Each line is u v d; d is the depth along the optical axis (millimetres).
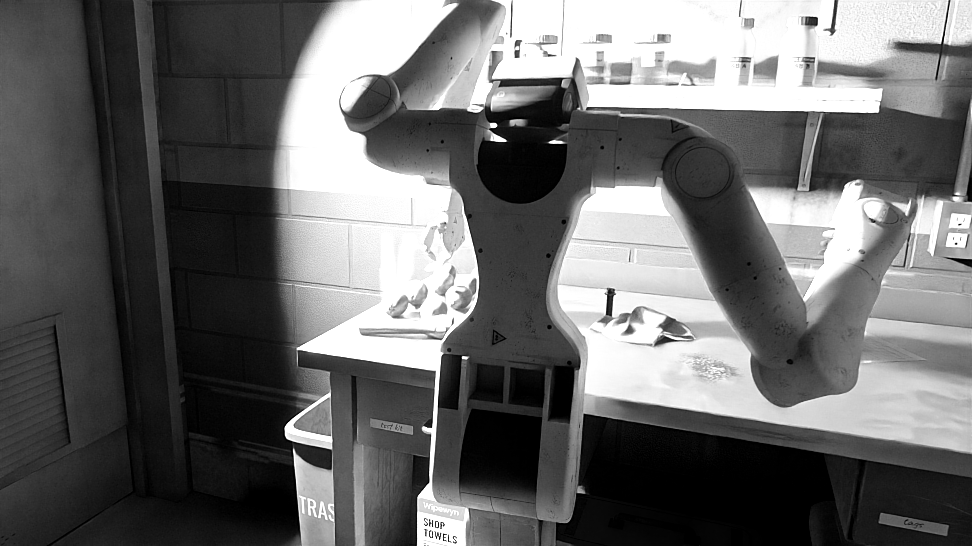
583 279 1829
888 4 1491
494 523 1043
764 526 1829
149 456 2421
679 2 1626
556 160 940
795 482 1777
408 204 1971
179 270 2300
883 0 1492
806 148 1600
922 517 1053
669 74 1667
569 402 1031
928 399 1165
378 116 981
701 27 1622
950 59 1475
